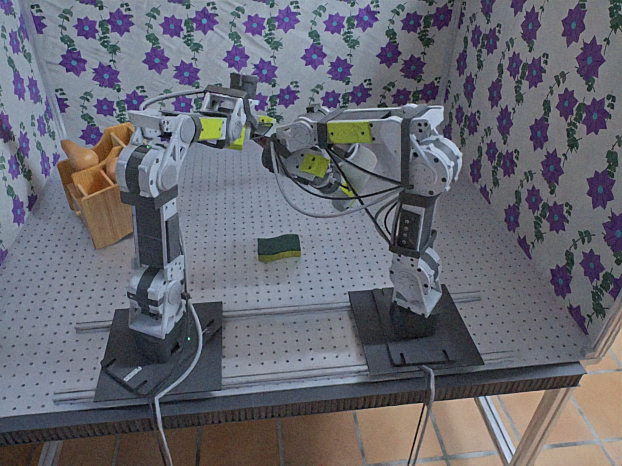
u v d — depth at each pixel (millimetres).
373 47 1634
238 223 1379
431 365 973
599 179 1004
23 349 1021
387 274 1221
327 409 963
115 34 1512
